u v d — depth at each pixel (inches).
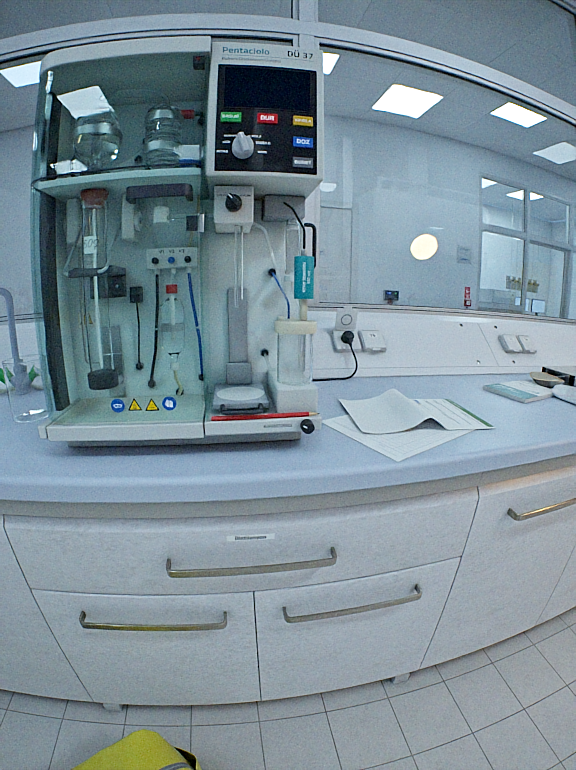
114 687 25.39
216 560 22.45
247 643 25.42
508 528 26.63
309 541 23.13
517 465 22.94
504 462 22.53
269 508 22.25
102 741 25.65
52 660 23.49
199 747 26.95
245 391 24.38
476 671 34.63
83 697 25.50
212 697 27.38
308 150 17.95
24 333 40.05
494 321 51.42
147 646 24.12
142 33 35.52
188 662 25.29
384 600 26.30
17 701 27.34
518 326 51.71
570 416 28.38
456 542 25.77
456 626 29.75
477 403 32.56
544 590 31.52
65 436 19.59
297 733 29.20
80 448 22.04
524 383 38.76
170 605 23.09
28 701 27.82
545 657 34.04
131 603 22.57
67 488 18.03
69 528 20.29
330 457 21.94
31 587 21.04
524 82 45.15
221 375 26.70
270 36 38.65
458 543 25.85
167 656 24.75
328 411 30.38
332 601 25.29
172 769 17.40
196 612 23.61
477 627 30.71
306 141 17.66
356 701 32.93
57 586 21.31
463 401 33.21
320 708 32.28
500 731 26.00
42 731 24.80
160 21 35.07
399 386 38.53
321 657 27.46
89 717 28.10
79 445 21.82
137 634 23.58
